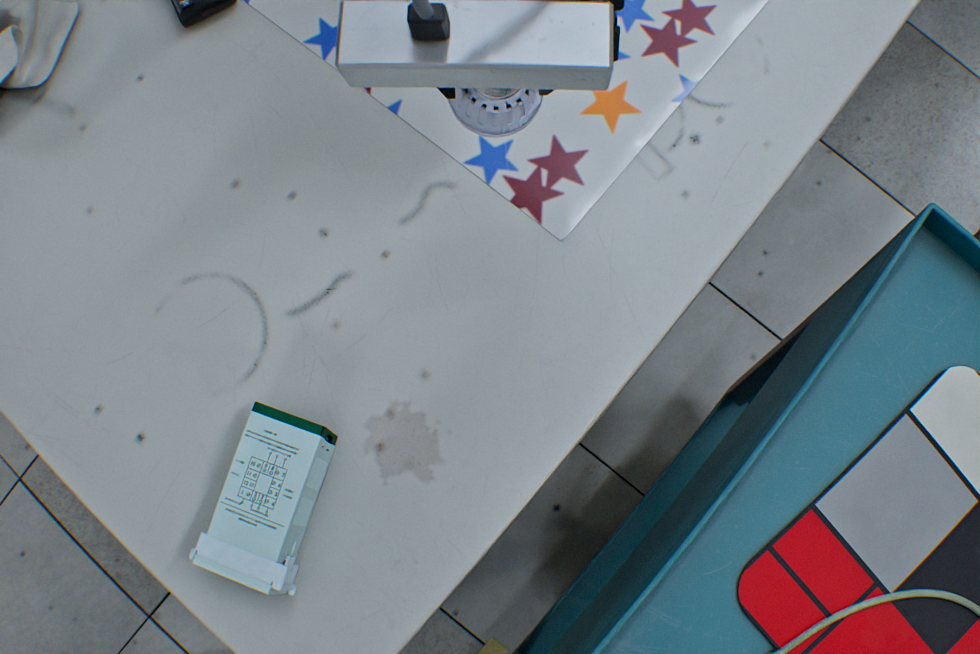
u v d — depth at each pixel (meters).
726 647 0.574
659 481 1.225
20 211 0.637
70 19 0.668
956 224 0.606
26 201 0.639
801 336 0.832
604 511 1.363
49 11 0.671
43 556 1.354
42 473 1.387
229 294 0.619
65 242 0.630
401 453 0.592
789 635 0.571
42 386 0.605
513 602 1.334
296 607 0.569
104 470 0.591
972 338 0.618
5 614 1.331
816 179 1.480
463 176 0.635
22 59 0.652
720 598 0.582
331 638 0.565
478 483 0.587
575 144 0.638
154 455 0.594
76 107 0.656
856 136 1.497
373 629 0.566
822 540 0.585
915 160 1.486
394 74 0.325
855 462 0.597
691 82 0.648
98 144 0.648
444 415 0.597
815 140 0.639
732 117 0.642
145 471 0.591
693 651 0.574
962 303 0.624
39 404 0.602
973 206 1.466
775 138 0.638
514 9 0.317
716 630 0.577
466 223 0.627
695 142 0.638
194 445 0.595
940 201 1.469
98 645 1.321
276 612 0.569
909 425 0.601
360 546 0.578
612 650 0.575
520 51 0.316
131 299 0.619
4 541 1.360
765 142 0.638
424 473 0.589
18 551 1.356
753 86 0.648
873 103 1.511
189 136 0.647
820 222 1.462
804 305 1.431
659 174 0.633
